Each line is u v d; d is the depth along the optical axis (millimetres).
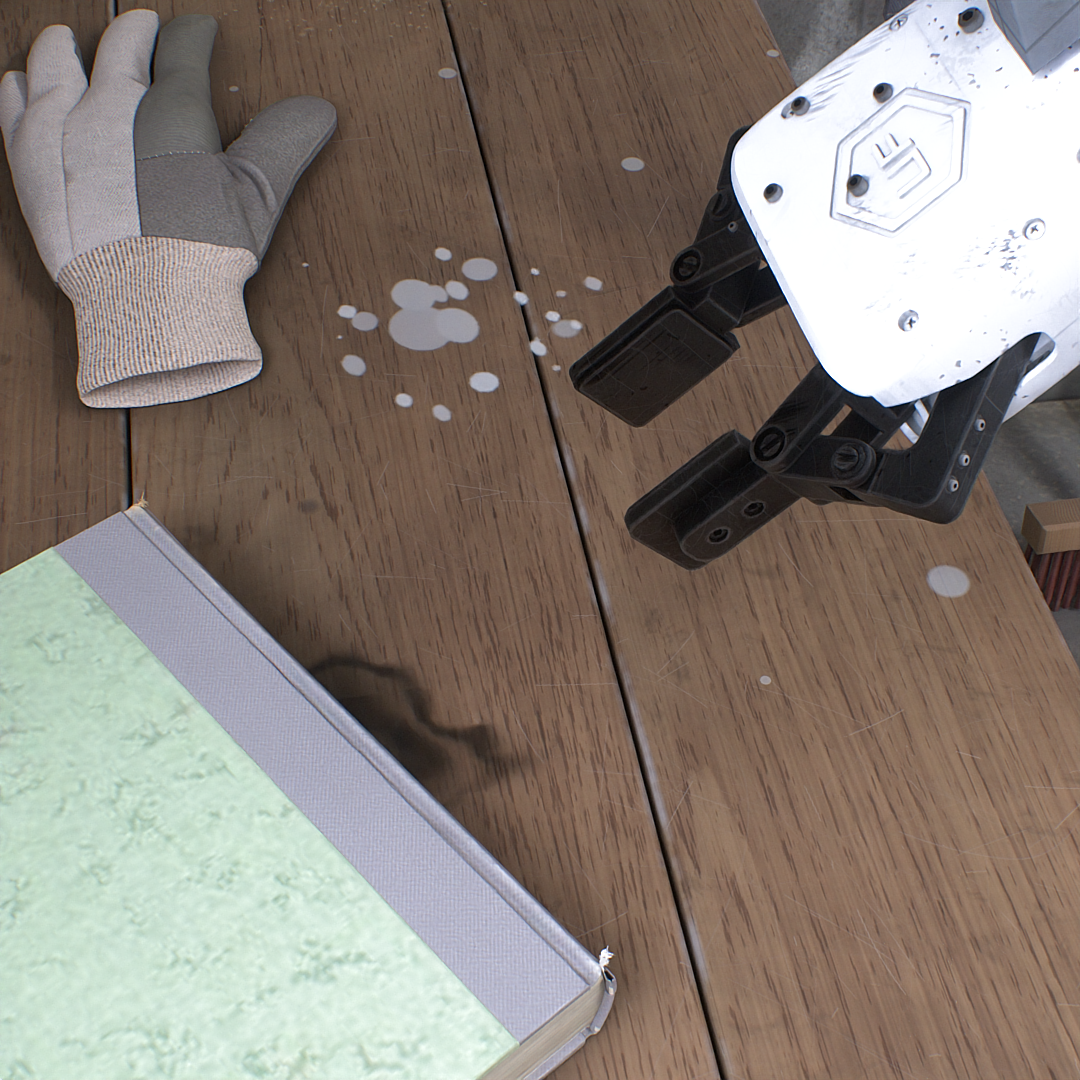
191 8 856
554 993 470
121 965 468
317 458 652
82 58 821
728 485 445
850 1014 511
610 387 487
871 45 442
